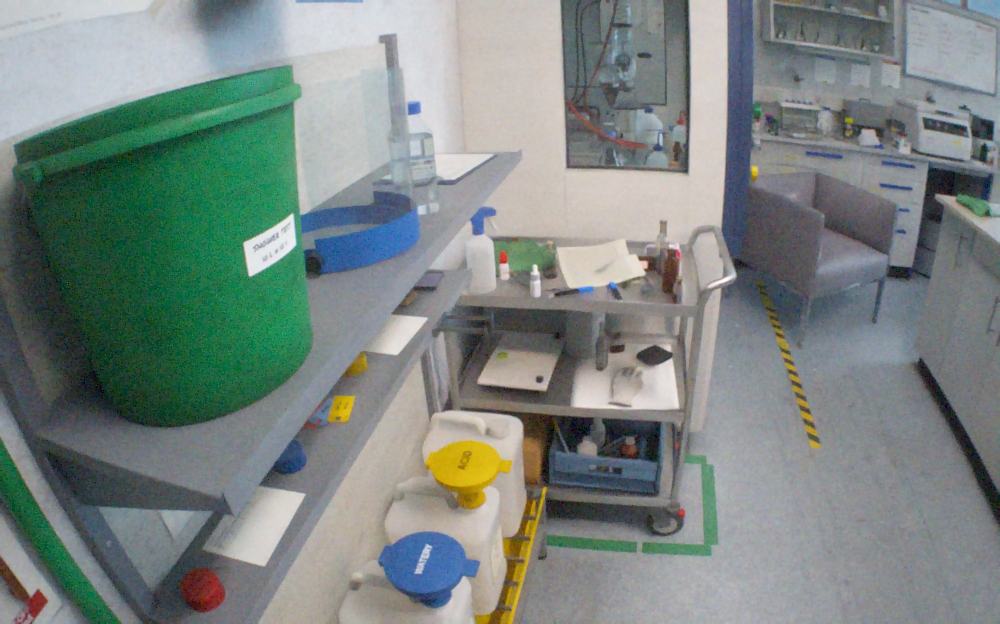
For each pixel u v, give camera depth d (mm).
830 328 2967
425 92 1454
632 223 1833
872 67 3417
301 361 497
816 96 3585
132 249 341
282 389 469
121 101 504
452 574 897
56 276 361
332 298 623
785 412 2358
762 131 3412
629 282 1560
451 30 1602
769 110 3778
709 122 1633
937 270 2295
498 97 1729
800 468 2040
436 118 1553
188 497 363
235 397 434
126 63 513
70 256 336
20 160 307
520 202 1876
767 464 2085
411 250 737
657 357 1798
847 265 2688
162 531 601
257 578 609
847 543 1673
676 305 1406
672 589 1628
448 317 1192
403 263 700
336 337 545
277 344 457
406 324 1167
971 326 1950
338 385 983
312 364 503
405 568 906
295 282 472
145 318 368
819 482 1957
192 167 343
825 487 1929
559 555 1794
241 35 713
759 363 2714
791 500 1899
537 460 1781
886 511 1763
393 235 707
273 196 417
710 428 2314
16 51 354
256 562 631
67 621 432
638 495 1757
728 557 1713
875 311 2958
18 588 345
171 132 317
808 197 3079
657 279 1592
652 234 1836
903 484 1864
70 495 444
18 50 356
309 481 768
